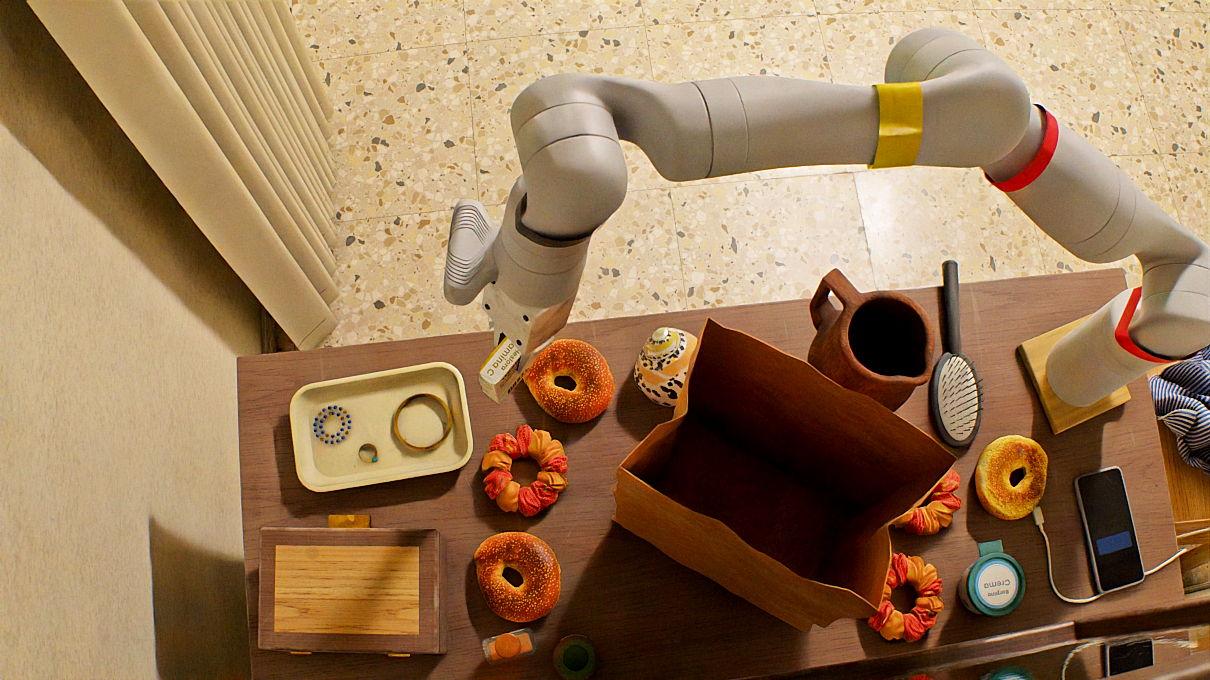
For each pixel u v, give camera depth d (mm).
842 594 923
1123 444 1299
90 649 1183
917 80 806
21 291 1117
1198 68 2424
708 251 2292
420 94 2401
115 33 1130
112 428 1349
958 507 1259
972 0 2467
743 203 2321
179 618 1505
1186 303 991
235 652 1745
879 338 1307
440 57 2427
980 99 771
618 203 761
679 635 1247
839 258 2285
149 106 1270
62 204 1246
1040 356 1316
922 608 1227
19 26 1131
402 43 2439
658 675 1234
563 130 737
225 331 1921
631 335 1346
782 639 1243
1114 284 1359
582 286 2273
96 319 1331
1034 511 1272
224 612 1720
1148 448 1297
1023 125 797
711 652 1241
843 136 773
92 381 1299
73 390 1237
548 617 1254
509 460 1283
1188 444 1635
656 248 2295
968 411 1297
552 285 879
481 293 2272
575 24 2447
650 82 765
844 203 2320
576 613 1255
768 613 1252
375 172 2350
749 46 2428
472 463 1305
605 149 738
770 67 2413
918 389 1323
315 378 1335
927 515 1258
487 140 2367
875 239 2297
